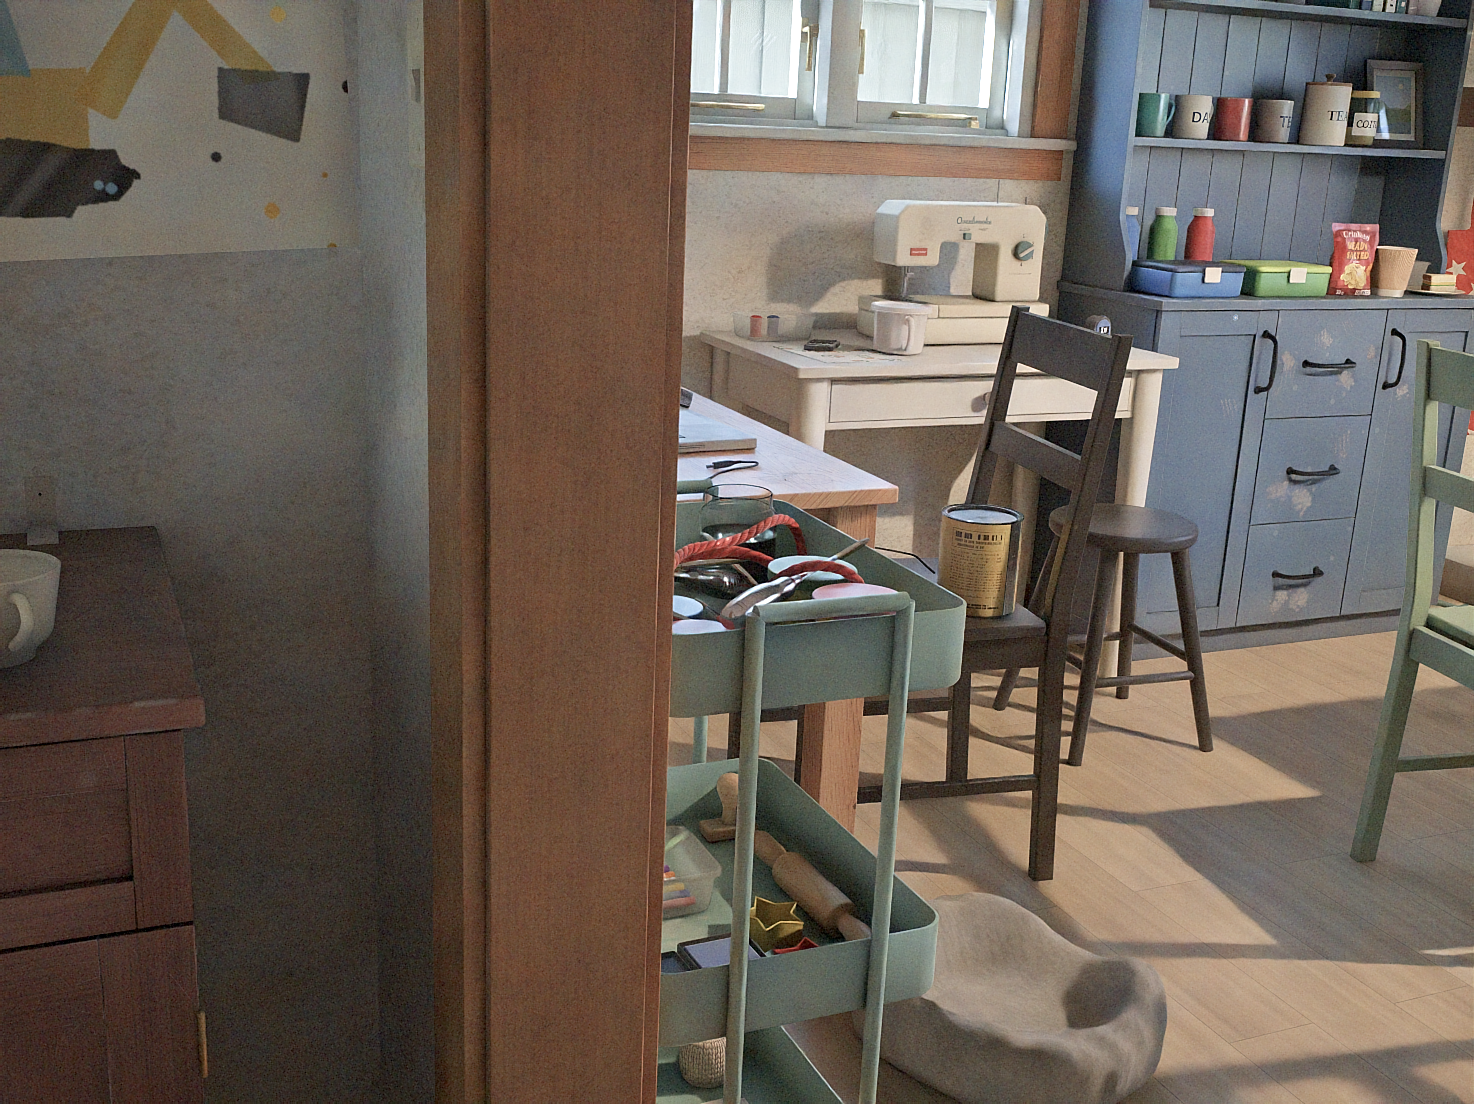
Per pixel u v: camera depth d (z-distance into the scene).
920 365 3.060
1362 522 3.803
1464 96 4.056
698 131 3.240
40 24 1.251
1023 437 2.600
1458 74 3.790
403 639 1.352
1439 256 3.880
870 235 3.507
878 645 1.339
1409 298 3.669
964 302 3.361
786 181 3.391
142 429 1.367
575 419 1.047
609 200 1.015
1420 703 3.482
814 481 2.021
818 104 3.414
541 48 0.972
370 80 1.311
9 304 1.298
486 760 1.101
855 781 2.134
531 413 1.033
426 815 1.314
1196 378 3.491
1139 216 3.749
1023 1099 1.903
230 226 1.350
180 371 1.366
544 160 0.991
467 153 0.983
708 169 3.297
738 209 3.364
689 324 3.391
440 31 1.003
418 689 1.308
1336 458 3.712
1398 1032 2.182
